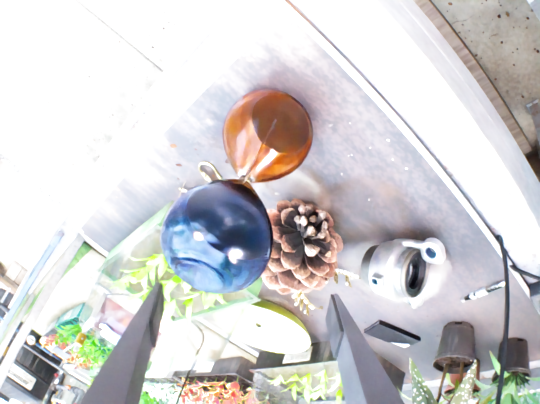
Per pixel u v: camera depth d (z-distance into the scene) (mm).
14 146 2243
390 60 383
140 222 738
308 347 834
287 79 431
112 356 168
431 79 327
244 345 1016
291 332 861
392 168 472
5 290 3798
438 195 477
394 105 420
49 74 1698
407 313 685
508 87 1107
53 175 2321
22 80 1782
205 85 468
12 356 689
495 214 475
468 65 902
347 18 366
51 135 2033
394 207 516
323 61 401
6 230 3326
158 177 624
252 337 923
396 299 521
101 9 1365
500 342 669
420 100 404
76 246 864
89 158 2070
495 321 626
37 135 2077
